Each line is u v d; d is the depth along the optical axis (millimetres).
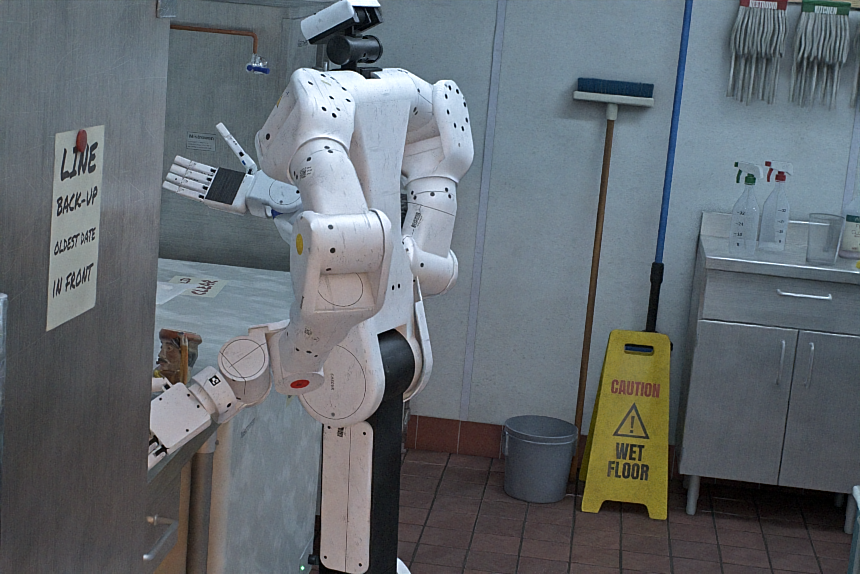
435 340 5512
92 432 1759
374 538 2636
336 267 2163
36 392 1563
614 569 4628
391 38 5323
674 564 4708
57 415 1634
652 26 5211
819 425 4990
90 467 1765
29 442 1558
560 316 5441
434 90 2707
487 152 5357
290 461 3817
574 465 5349
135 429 1930
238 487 3245
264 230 4290
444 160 2700
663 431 5096
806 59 5097
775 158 5247
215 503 3143
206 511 3038
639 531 4961
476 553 4659
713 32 5191
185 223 4313
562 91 5289
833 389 4962
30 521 1586
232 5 4179
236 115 4236
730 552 4847
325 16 2503
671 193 5311
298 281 2180
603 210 5263
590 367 5464
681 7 5187
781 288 4919
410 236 2691
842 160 5221
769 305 4934
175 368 2932
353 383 2528
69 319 1636
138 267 1869
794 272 4885
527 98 5307
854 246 5057
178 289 2872
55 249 1571
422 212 2693
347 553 2646
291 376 2353
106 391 1795
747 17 5074
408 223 2707
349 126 2285
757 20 5068
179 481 2633
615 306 5411
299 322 2251
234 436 3154
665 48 5220
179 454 2565
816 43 5055
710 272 4937
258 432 3390
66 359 1643
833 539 5041
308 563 4228
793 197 5265
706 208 5307
